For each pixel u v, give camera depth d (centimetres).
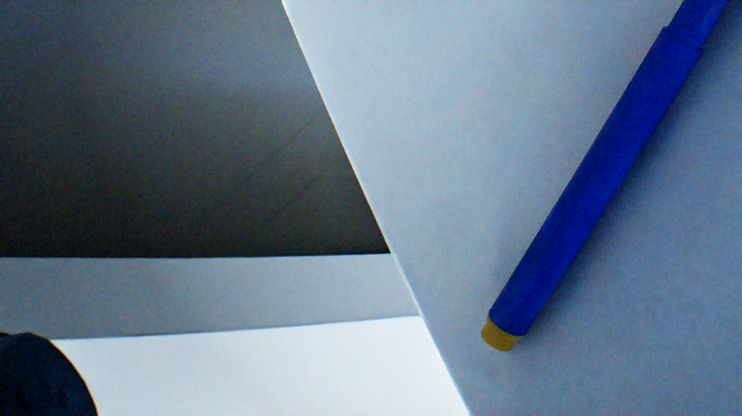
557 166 35.6
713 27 32.8
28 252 80.8
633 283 33.7
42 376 10.5
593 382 33.9
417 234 38.2
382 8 40.2
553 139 35.8
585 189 33.4
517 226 36.1
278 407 71.4
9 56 61.7
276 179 90.1
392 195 39.0
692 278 32.7
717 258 32.3
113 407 57.6
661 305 33.1
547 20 36.5
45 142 70.4
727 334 31.8
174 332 51.8
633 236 33.9
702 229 32.7
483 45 37.7
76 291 48.7
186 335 52.5
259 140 83.7
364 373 72.5
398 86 39.4
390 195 39.0
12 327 44.7
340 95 40.8
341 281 62.8
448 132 38.0
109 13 63.3
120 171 77.8
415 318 66.2
